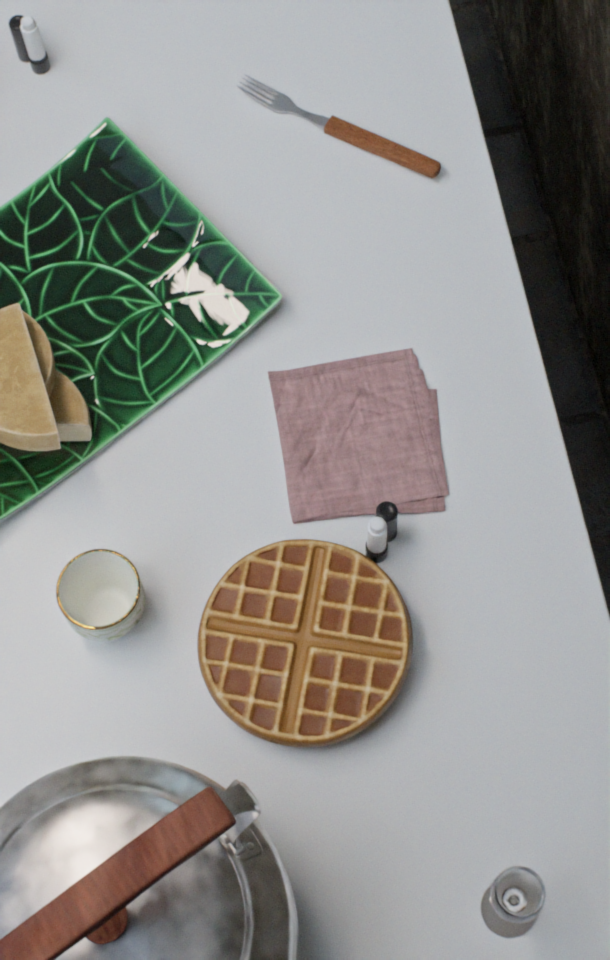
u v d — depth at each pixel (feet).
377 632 4.343
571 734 4.353
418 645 4.459
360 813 4.288
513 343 4.804
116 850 3.698
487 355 4.791
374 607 4.375
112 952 3.600
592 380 7.359
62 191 5.002
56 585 4.322
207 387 4.777
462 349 4.801
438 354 4.797
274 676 4.308
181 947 3.615
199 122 5.132
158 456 4.697
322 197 5.014
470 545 4.566
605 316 6.976
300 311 4.864
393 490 4.620
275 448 4.696
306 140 5.095
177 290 4.851
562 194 7.336
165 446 4.708
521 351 4.793
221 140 5.104
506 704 4.389
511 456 4.666
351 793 4.309
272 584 4.405
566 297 7.523
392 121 5.113
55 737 4.389
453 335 4.819
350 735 4.263
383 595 4.384
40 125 5.145
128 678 4.446
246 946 3.675
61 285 4.887
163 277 4.870
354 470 4.647
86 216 4.965
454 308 4.854
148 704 4.416
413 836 4.261
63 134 5.129
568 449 7.225
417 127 5.102
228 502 4.636
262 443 4.703
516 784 4.306
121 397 4.738
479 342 4.808
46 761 4.364
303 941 4.167
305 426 4.703
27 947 3.295
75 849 3.705
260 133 5.110
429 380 4.765
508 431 4.696
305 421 4.709
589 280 7.138
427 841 4.255
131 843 3.369
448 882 4.213
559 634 4.460
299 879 4.227
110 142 5.014
